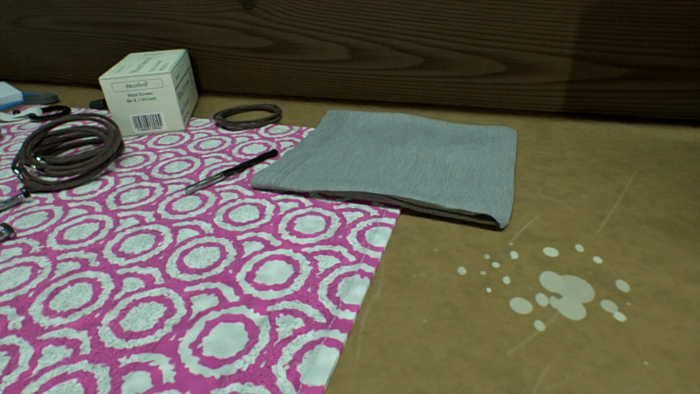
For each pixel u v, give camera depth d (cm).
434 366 18.1
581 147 36.1
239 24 50.5
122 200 31.3
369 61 47.4
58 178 35.1
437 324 20.1
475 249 24.9
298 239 26.0
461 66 44.3
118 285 23.1
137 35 56.4
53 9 59.1
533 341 19.0
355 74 48.7
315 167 32.5
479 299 21.4
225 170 33.3
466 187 29.0
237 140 40.3
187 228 27.7
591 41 39.2
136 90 40.3
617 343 18.6
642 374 17.2
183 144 40.1
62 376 18.1
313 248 25.2
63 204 31.2
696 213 26.8
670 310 20.1
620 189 29.9
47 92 61.2
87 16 57.6
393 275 23.3
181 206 30.1
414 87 47.1
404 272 23.4
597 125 40.1
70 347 19.5
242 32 50.9
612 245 24.5
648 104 40.1
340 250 24.9
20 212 30.5
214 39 52.7
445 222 27.4
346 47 47.5
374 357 18.7
